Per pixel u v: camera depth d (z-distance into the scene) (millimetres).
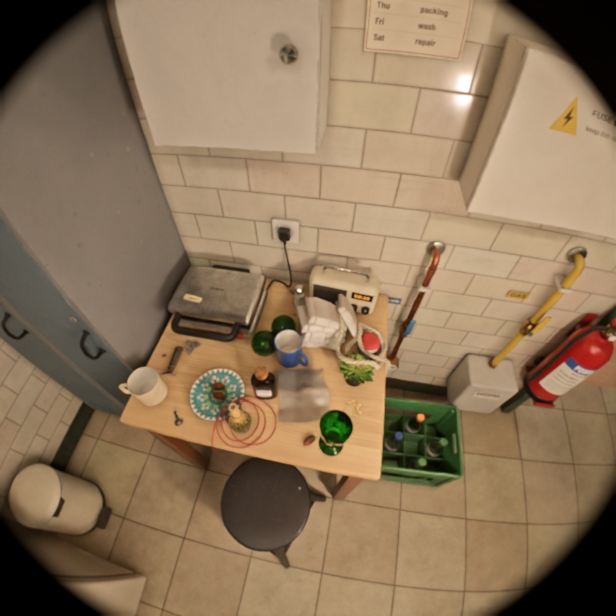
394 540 1254
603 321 976
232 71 523
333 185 832
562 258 847
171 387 907
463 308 1098
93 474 1413
